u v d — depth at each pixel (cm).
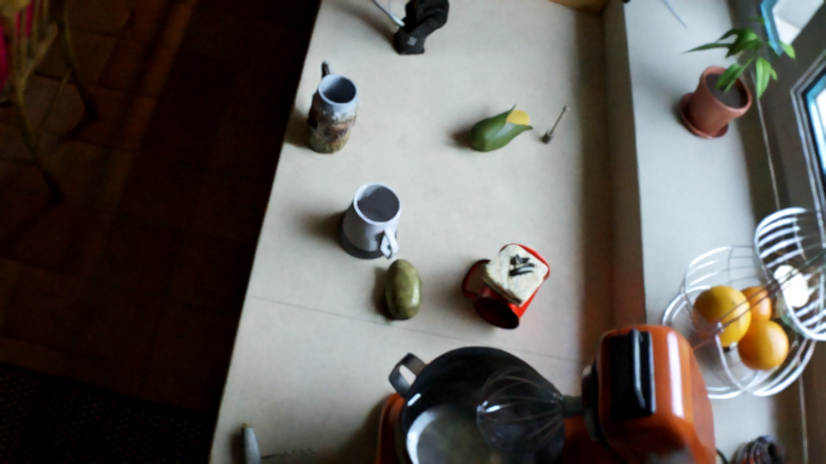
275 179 130.6
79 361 193.3
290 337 117.0
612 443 77.2
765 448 108.3
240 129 242.4
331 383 114.8
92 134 229.0
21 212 210.2
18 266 202.0
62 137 226.4
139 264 211.6
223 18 264.5
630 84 146.1
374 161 137.1
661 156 137.7
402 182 136.2
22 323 194.2
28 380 186.5
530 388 103.8
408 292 120.2
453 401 111.1
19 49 170.9
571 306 131.2
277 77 256.3
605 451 94.4
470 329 124.7
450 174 139.4
